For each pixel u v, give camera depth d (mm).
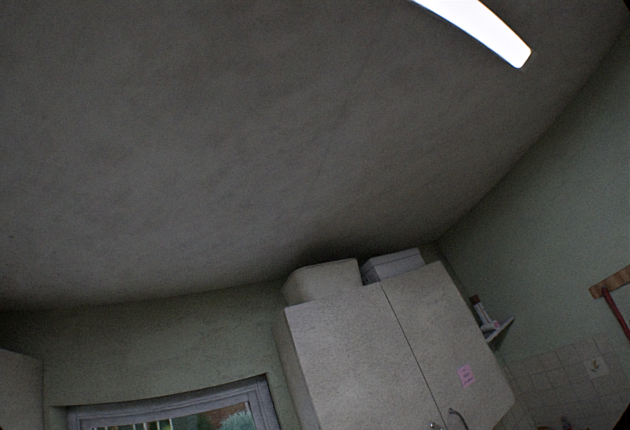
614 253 612
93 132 318
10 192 310
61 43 203
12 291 524
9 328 569
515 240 1065
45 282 559
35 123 257
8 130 238
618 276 582
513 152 906
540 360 883
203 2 245
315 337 689
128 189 437
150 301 880
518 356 1005
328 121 481
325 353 663
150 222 537
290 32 316
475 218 1292
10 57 174
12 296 543
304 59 359
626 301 544
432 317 830
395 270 1013
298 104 426
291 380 745
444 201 1055
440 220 1264
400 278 916
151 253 637
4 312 591
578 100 696
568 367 738
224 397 819
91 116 298
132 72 279
